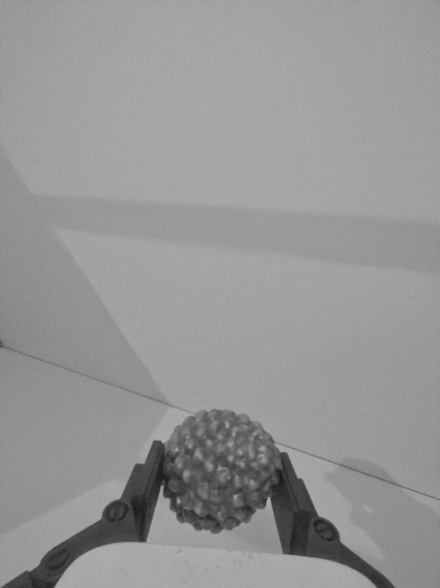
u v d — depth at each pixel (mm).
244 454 124
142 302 479
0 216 523
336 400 413
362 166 277
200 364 491
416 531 381
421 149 255
